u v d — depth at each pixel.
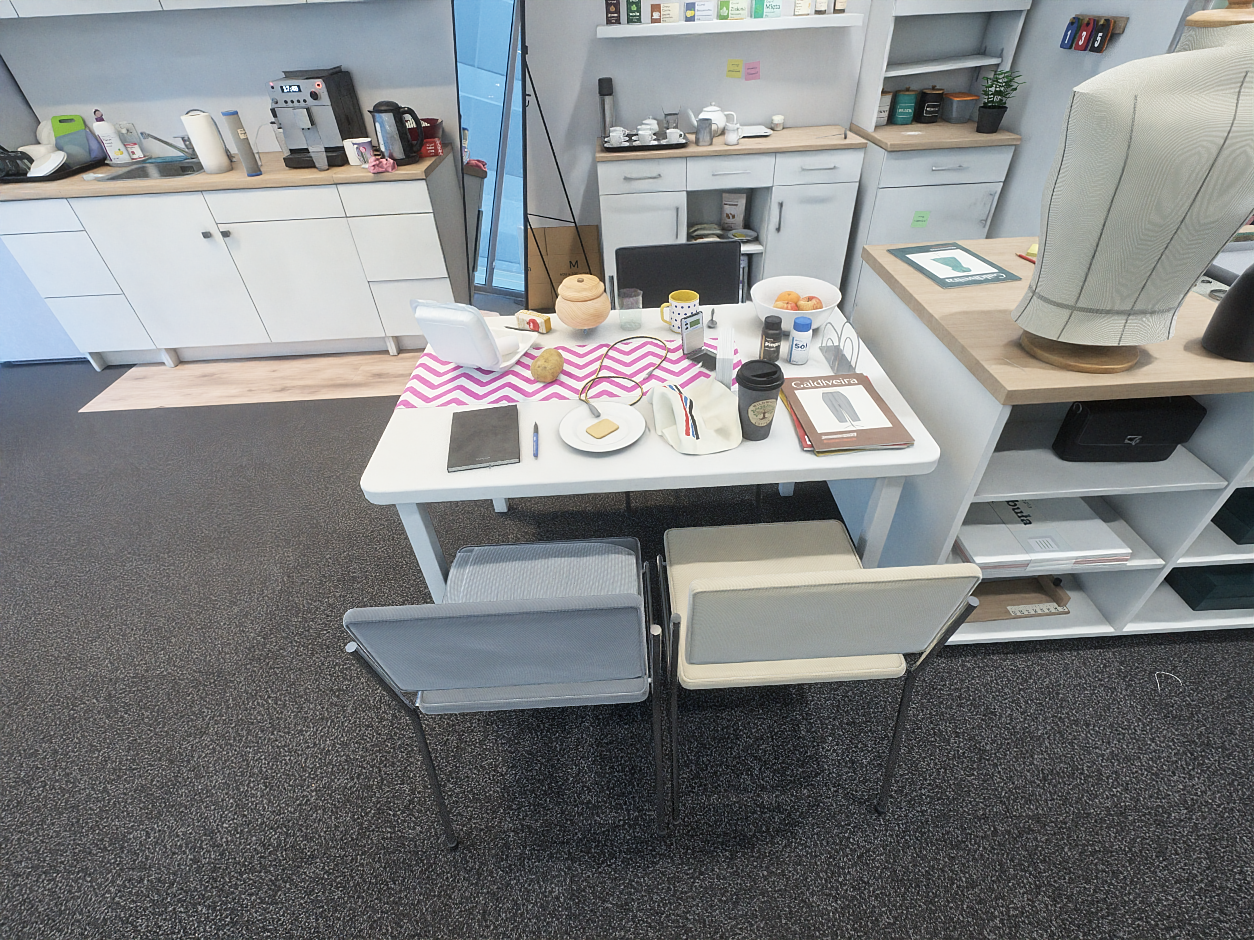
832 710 1.561
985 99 2.899
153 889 1.302
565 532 2.112
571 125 3.067
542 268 3.490
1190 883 1.238
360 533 2.148
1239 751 1.441
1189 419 1.255
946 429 1.327
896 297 1.534
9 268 2.922
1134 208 0.941
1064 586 1.733
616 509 2.195
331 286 2.931
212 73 2.869
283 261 2.845
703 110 2.955
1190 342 1.198
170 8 2.470
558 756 1.495
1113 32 2.207
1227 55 0.834
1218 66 0.840
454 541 2.098
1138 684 1.584
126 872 1.330
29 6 2.448
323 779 1.473
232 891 1.294
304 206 2.694
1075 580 1.746
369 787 1.453
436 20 2.775
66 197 2.624
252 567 2.038
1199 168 0.895
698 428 1.262
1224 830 1.311
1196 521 1.360
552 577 1.302
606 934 1.209
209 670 1.728
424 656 0.927
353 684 1.674
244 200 2.669
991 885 1.249
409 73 2.900
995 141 2.690
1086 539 1.452
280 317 3.021
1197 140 0.874
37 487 2.431
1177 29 1.974
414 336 3.202
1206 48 0.853
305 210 2.705
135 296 2.923
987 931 1.190
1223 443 1.288
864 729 1.518
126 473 2.482
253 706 1.634
